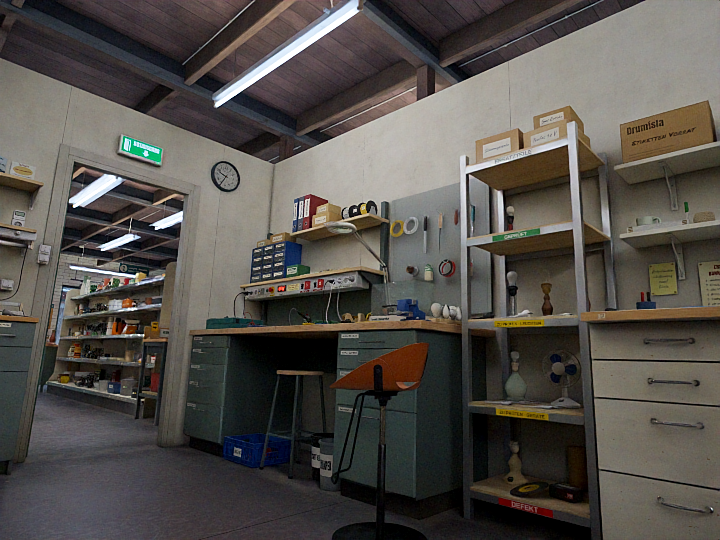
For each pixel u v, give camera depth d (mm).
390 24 3090
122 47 3558
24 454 2970
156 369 5326
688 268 2126
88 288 8169
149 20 3412
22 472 2717
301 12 3283
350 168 3866
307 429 3704
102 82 4216
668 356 1561
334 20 2663
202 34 3542
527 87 2850
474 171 2461
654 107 2336
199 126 4964
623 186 2376
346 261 3713
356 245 3664
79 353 7649
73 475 2689
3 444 2631
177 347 3759
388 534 1898
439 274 3033
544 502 1975
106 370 7376
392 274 3321
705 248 2094
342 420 2476
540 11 2961
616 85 2483
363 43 3581
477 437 2528
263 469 2990
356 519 2106
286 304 4120
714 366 1472
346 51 3680
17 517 1986
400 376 1834
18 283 3054
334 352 3514
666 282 2166
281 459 3160
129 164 3656
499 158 2363
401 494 2144
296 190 4345
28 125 3196
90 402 6360
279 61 2968
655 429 1552
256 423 3492
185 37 3582
